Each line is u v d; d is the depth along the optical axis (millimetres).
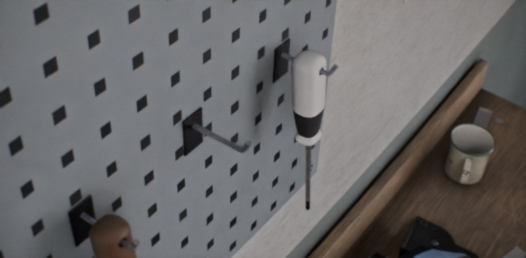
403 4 1001
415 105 1266
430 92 1312
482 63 1499
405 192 1316
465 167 1272
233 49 628
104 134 528
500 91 1908
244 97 682
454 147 1300
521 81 2142
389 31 1001
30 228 502
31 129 461
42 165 485
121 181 573
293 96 703
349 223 1166
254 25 639
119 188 575
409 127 1294
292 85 697
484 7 1387
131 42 509
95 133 519
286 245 1030
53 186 504
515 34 1762
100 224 524
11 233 487
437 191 1320
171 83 572
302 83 684
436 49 1229
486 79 1685
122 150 556
